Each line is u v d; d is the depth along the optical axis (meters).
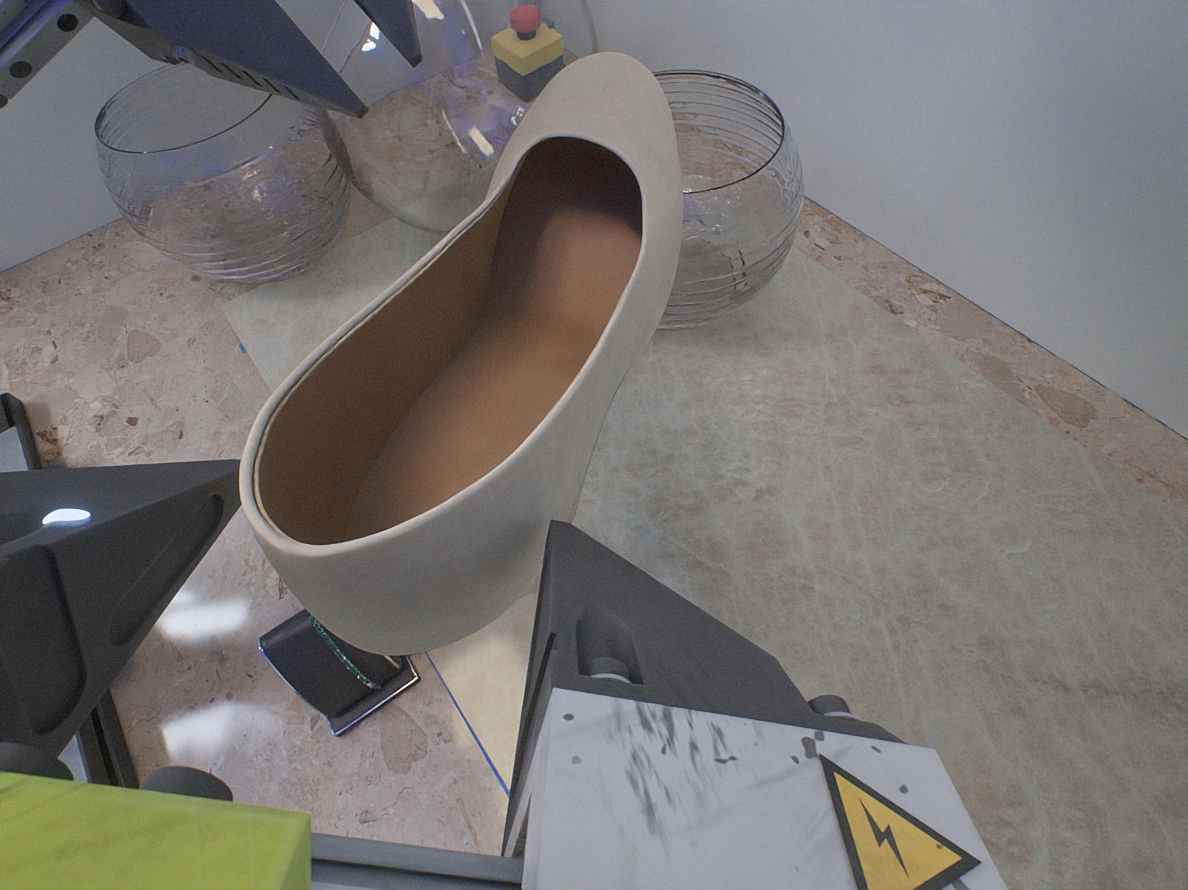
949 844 0.056
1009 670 0.377
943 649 0.386
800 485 0.450
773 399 0.490
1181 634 0.381
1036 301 0.484
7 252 0.633
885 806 0.058
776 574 0.418
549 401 0.192
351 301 0.580
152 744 0.393
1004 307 0.508
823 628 0.398
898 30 0.453
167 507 0.092
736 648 0.083
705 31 0.599
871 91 0.496
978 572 0.409
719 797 0.055
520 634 0.409
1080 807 0.339
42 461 0.513
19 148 0.585
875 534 0.427
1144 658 0.375
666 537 0.437
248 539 0.462
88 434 0.524
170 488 0.096
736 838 0.052
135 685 0.413
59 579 0.073
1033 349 0.501
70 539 0.073
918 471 0.450
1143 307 0.425
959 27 0.419
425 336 0.182
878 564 0.416
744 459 0.465
